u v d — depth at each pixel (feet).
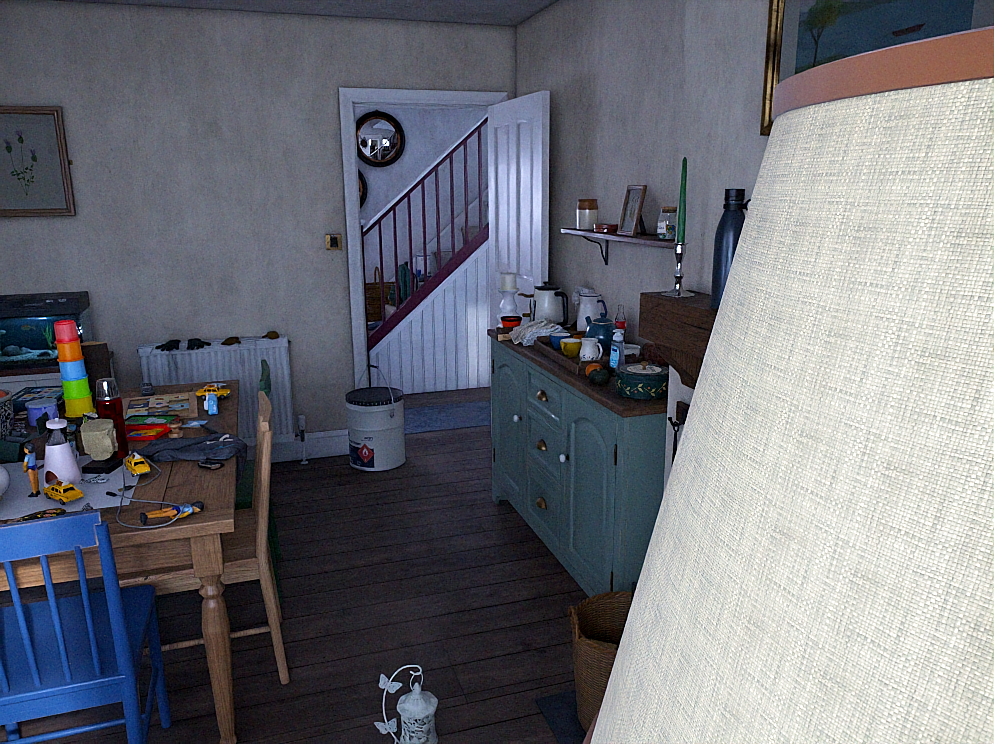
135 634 6.347
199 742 7.222
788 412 0.566
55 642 6.244
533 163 12.471
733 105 6.239
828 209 0.556
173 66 12.588
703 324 6.018
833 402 0.527
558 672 8.212
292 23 12.983
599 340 10.062
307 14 13.001
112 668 5.900
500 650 8.607
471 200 21.633
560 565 10.515
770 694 0.548
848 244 0.531
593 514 8.772
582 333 10.734
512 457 11.511
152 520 6.233
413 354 19.006
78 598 6.911
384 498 12.817
